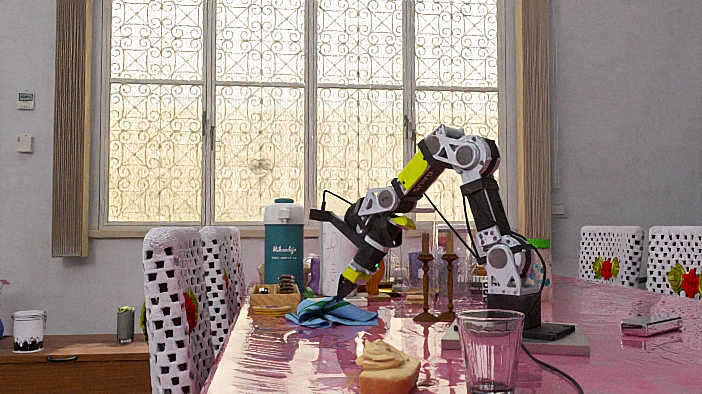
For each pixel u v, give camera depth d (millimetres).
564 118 3324
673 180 3378
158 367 1136
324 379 865
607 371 911
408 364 810
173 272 1140
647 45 3395
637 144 3364
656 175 3368
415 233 3176
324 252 1757
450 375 888
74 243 2901
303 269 1921
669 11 3419
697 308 1540
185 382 1138
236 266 2366
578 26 3356
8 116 3010
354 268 1281
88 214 2993
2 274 2975
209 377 809
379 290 1948
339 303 1369
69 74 2927
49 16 3052
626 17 3389
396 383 763
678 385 831
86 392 2486
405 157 3227
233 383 793
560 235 3293
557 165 3308
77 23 2940
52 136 3029
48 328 2988
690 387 820
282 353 1026
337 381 854
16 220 2993
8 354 2471
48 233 3007
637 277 2506
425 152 1242
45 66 3039
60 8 2936
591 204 3320
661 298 1719
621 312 1522
